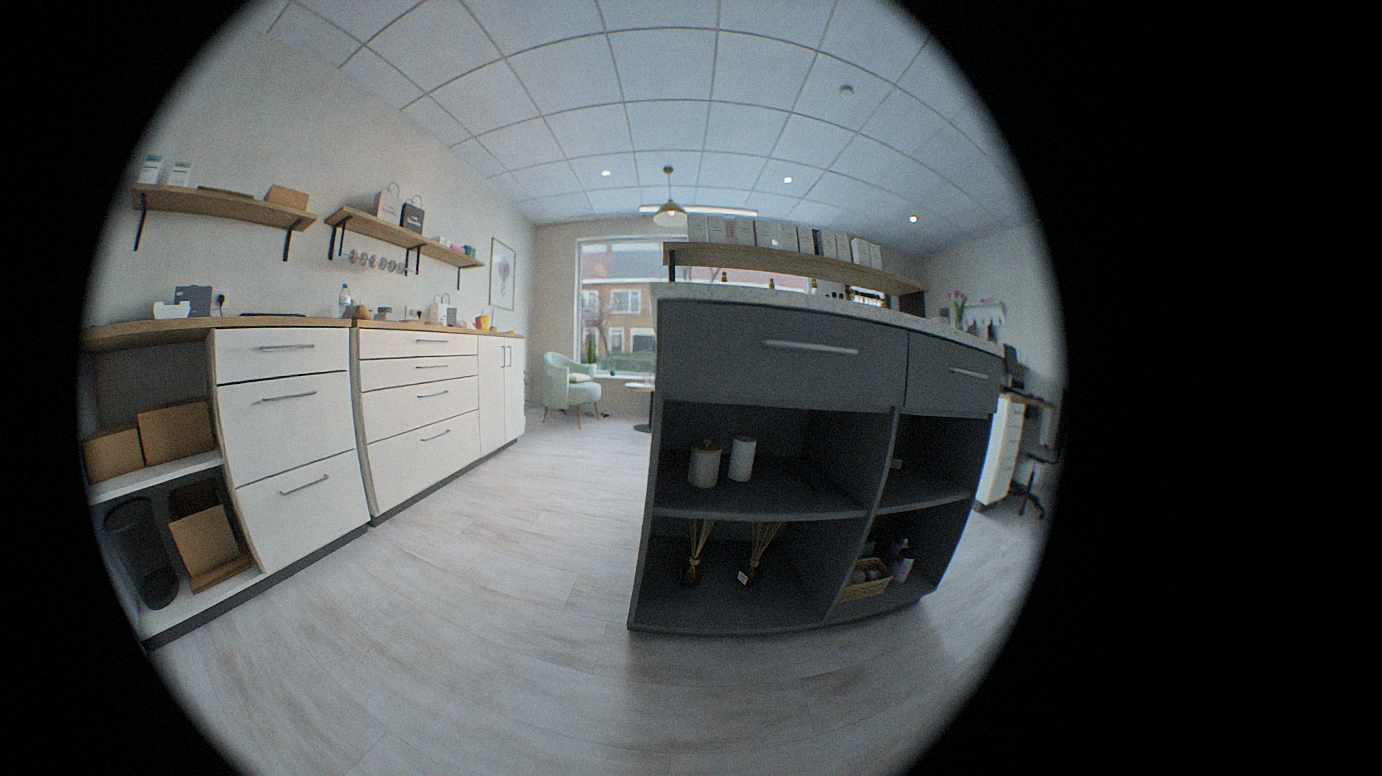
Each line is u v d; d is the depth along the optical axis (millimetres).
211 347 372
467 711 385
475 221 2431
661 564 845
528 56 1002
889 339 350
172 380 370
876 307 354
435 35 708
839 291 2640
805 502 524
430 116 1410
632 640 634
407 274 1754
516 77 1178
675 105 1360
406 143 1434
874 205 1552
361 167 1170
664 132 1685
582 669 543
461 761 252
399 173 1471
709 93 1164
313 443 740
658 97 1312
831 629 468
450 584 820
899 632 294
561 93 1350
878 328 359
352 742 193
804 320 416
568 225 3638
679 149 1871
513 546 1080
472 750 286
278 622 396
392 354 1098
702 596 676
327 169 956
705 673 484
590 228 3557
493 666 532
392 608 651
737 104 1186
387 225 1293
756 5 377
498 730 350
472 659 543
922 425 561
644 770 251
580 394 2918
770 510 520
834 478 596
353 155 1081
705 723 339
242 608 344
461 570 900
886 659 247
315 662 350
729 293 455
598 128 1728
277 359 598
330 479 801
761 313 442
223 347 406
